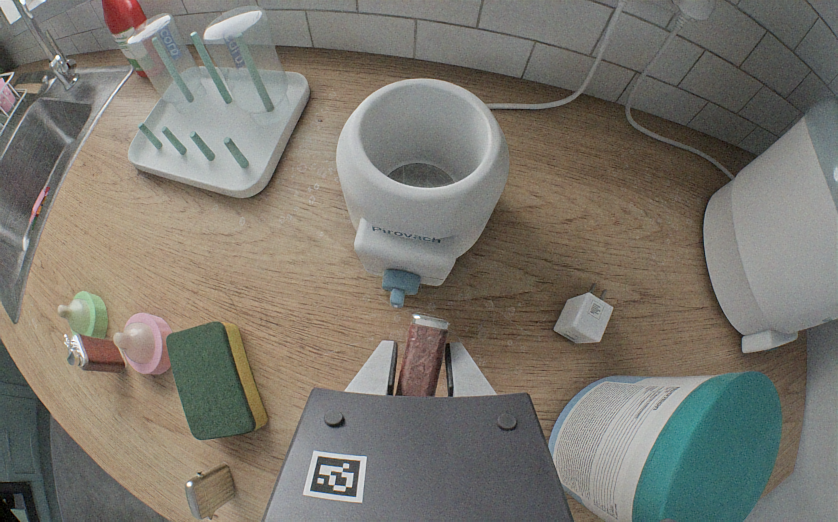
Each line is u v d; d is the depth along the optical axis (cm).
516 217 30.0
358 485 5.1
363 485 5.2
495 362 23.0
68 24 33.0
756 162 24.0
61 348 15.3
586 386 21.9
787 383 18.4
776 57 23.7
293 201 28.9
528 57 37.2
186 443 15.5
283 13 35.7
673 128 39.4
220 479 13.4
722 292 24.5
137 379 17.3
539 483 5.1
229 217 27.3
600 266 27.9
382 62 39.8
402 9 34.1
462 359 13.6
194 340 18.4
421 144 28.4
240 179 29.2
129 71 37.1
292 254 26.3
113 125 31.6
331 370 21.6
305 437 6.4
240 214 27.6
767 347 17.9
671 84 34.6
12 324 12.6
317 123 33.9
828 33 15.6
